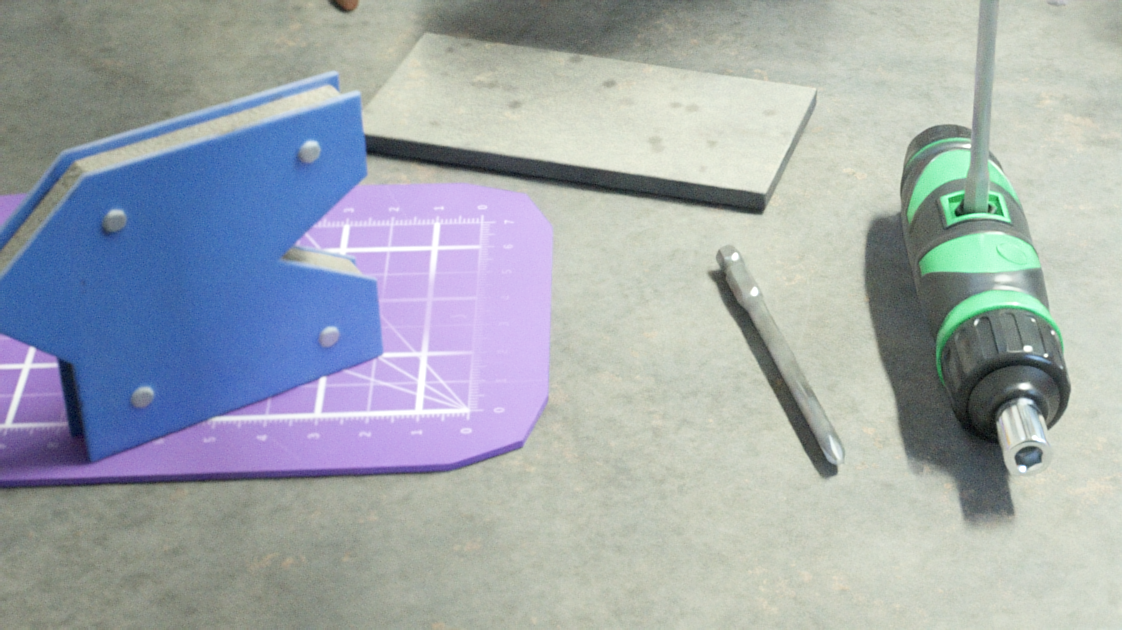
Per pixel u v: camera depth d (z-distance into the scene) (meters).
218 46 0.788
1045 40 0.819
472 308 0.668
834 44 0.809
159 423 0.612
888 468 0.623
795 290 0.688
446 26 0.807
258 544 0.586
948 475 0.621
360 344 0.641
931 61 0.803
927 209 0.671
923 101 0.780
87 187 0.568
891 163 0.748
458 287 0.676
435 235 0.697
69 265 0.575
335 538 0.590
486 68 0.769
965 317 0.626
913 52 0.807
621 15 0.819
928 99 0.782
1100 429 0.641
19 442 0.610
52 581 0.572
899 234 0.714
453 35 0.802
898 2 0.836
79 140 0.736
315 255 0.631
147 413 0.608
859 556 0.594
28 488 0.600
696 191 0.721
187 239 0.592
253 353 0.620
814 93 0.767
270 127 0.593
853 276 0.695
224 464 0.607
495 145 0.731
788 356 0.649
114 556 0.580
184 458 0.608
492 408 0.631
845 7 0.831
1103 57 0.811
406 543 0.589
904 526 0.604
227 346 0.614
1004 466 0.626
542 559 0.587
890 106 0.777
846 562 0.591
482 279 0.680
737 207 0.722
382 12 0.812
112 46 0.785
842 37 0.814
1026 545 0.600
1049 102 0.784
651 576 0.584
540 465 0.617
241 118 0.596
